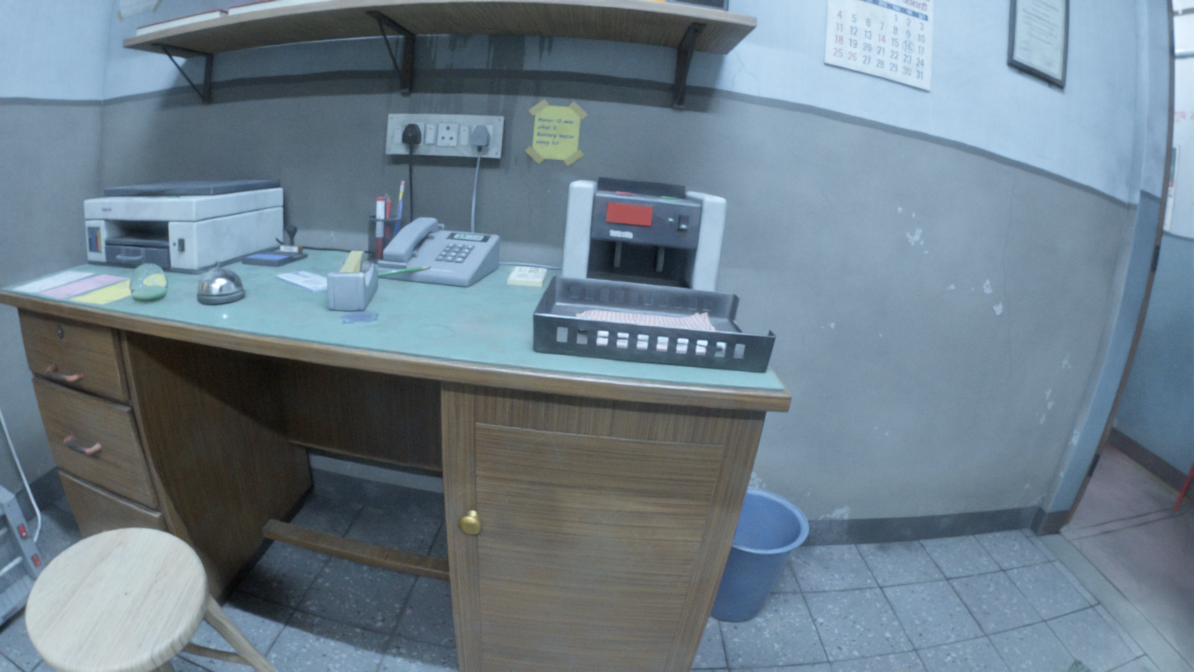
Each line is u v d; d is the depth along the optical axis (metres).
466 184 1.164
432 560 1.113
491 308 0.814
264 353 0.596
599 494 0.661
